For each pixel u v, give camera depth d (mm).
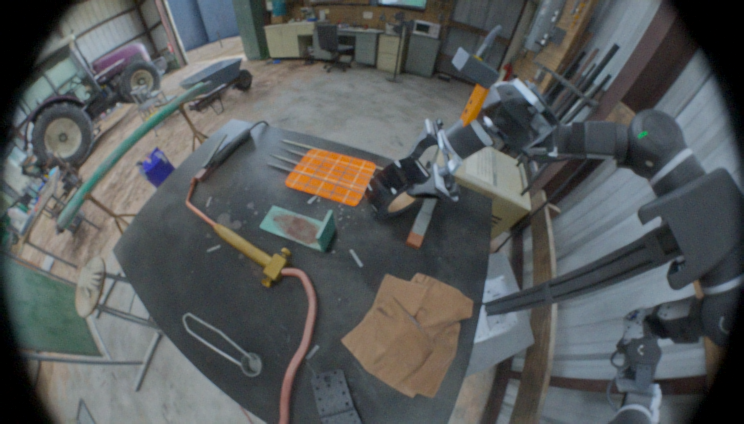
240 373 240
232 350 258
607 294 477
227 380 229
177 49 4007
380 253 377
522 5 1541
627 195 455
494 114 191
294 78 2744
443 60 3077
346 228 399
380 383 260
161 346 752
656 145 99
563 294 330
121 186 1379
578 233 749
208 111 2189
